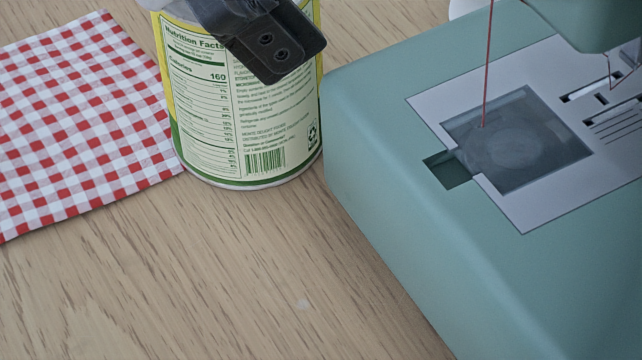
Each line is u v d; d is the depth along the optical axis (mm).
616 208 454
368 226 530
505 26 527
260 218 568
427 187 470
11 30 676
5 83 642
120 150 603
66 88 633
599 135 479
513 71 508
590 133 480
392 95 505
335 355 514
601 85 499
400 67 516
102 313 540
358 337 519
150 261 557
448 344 495
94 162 599
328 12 661
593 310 425
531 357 423
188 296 542
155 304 541
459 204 463
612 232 447
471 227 455
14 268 562
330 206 569
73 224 577
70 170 597
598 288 431
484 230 453
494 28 526
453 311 475
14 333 537
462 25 530
